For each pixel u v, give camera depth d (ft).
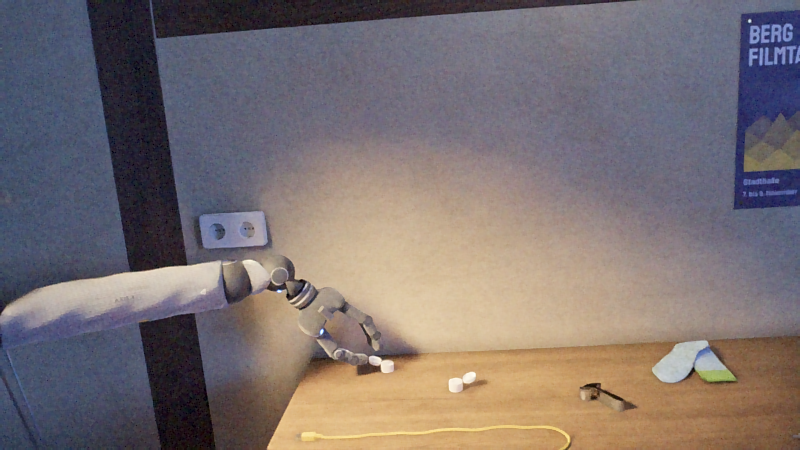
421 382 3.928
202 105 4.111
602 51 3.899
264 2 3.942
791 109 3.905
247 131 4.132
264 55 4.018
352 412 3.591
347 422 3.477
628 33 3.867
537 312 4.295
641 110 3.964
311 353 4.455
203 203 4.257
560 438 3.154
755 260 4.133
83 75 4.110
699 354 3.925
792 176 3.995
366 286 4.322
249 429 4.617
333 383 4.001
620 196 4.090
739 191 4.035
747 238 4.104
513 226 4.173
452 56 3.956
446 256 4.244
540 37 3.901
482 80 3.978
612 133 4.005
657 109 3.957
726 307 4.214
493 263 4.236
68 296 2.970
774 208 4.051
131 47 4.048
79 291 3.013
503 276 4.252
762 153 3.975
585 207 4.119
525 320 4.312
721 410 3.306
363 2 3.909
